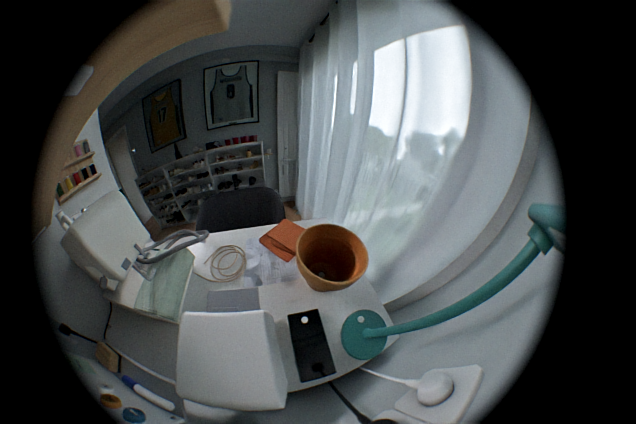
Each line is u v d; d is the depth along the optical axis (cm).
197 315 11.0
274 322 19.5
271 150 153.3
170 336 10.6
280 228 41.7
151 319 10.9
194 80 49.6
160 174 107.6
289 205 204.8
